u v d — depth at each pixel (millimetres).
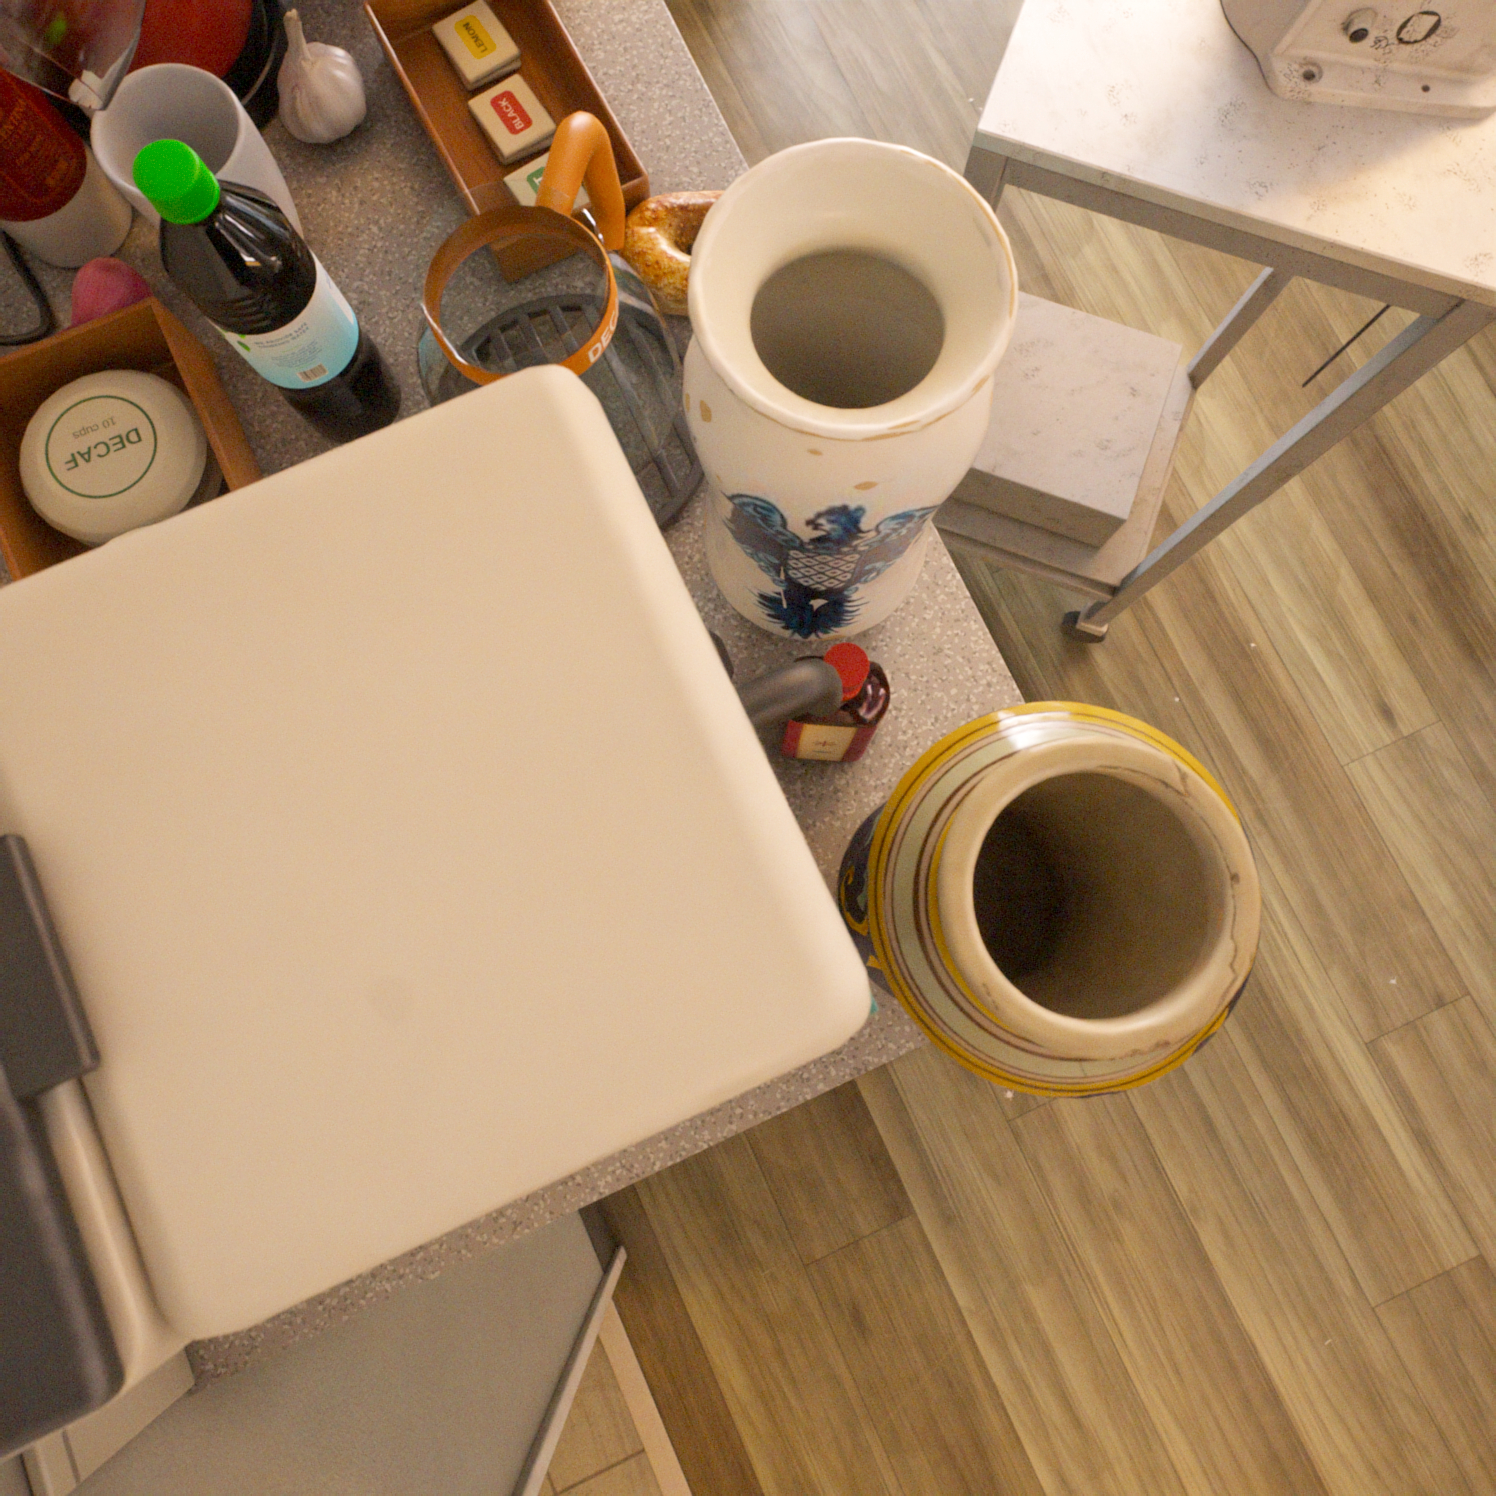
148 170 419
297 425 618
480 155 642
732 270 340
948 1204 1407
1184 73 678
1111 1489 1351
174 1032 227
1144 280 1628
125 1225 227
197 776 237
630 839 234
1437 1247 1399
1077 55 680
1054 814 421
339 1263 222
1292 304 1622
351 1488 630
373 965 230
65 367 587
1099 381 1257
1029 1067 317
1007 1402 1367
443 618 243
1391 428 1588
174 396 580
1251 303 1198
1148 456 1348
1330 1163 1416
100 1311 213
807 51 1694
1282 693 1522
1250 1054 1439
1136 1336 1381
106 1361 209
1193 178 666
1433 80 666
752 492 378
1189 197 665
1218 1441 1360
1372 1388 1371
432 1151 223
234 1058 227
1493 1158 1417
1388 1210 1406
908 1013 327
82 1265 213
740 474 376
